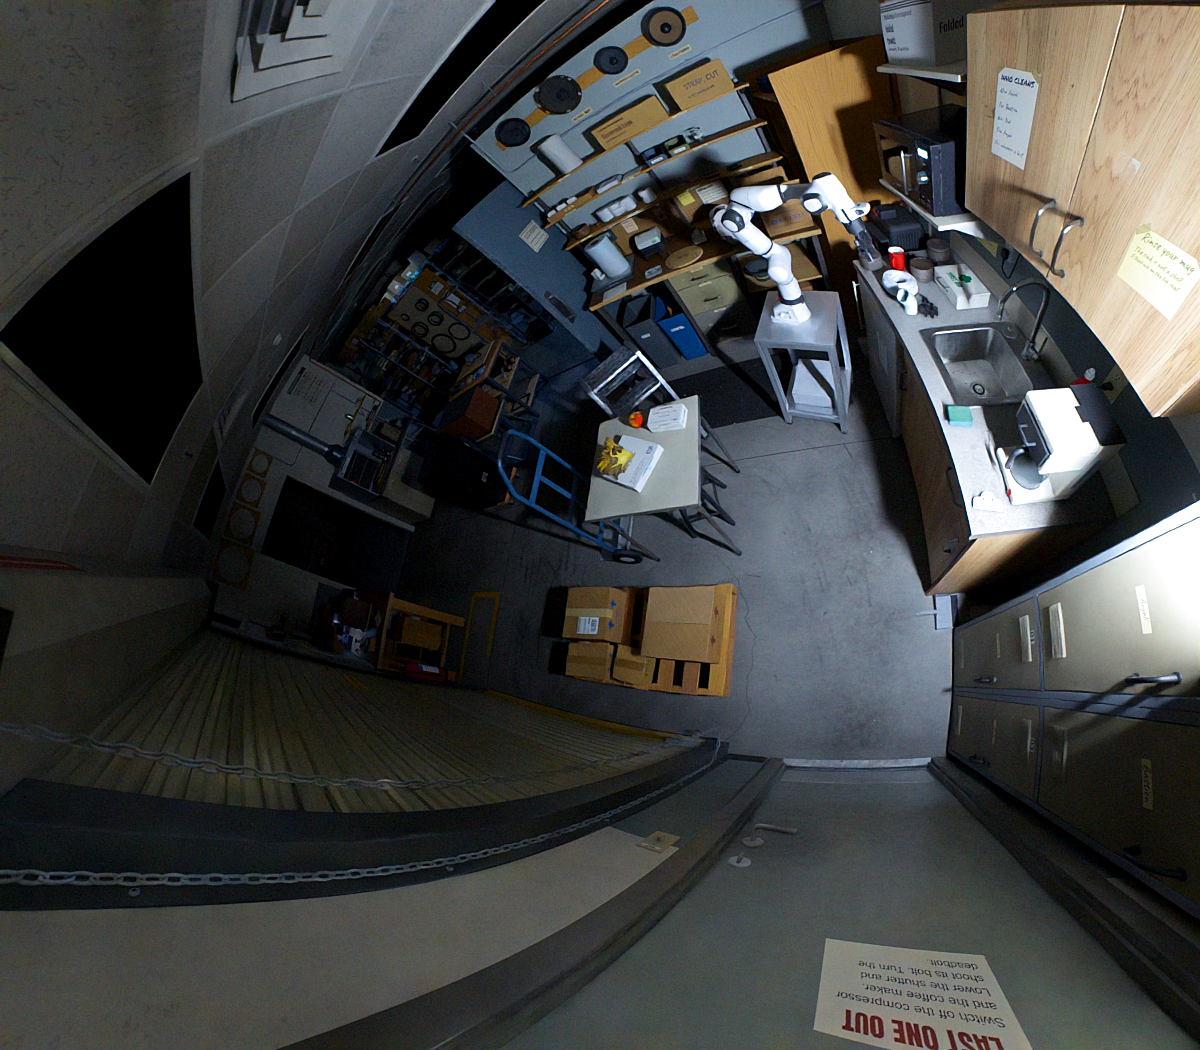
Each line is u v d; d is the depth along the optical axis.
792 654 1.700
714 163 1.483
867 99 0.517
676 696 2.017
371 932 0.222
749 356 2.465
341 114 0.441
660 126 1.283
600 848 0.642
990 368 0.761
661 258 2.096
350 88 0.360
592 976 0.253
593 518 1.841
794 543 1.889
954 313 0.770
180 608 0.708
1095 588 0.252
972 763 0.683
